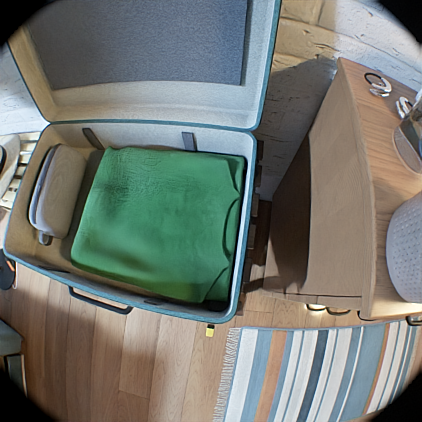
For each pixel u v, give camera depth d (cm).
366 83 30.3
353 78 30.5
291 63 39.6
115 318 94.5
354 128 29.1
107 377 84.3
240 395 81.2
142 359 88.3
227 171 50.4
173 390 83.2
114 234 47.7
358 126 27.8
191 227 48.8
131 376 85.2
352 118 29.7
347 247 30.2
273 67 41.9
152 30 31.7
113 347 89.8
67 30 29.7
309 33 31.4
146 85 44.0
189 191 50.6
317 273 39.8
